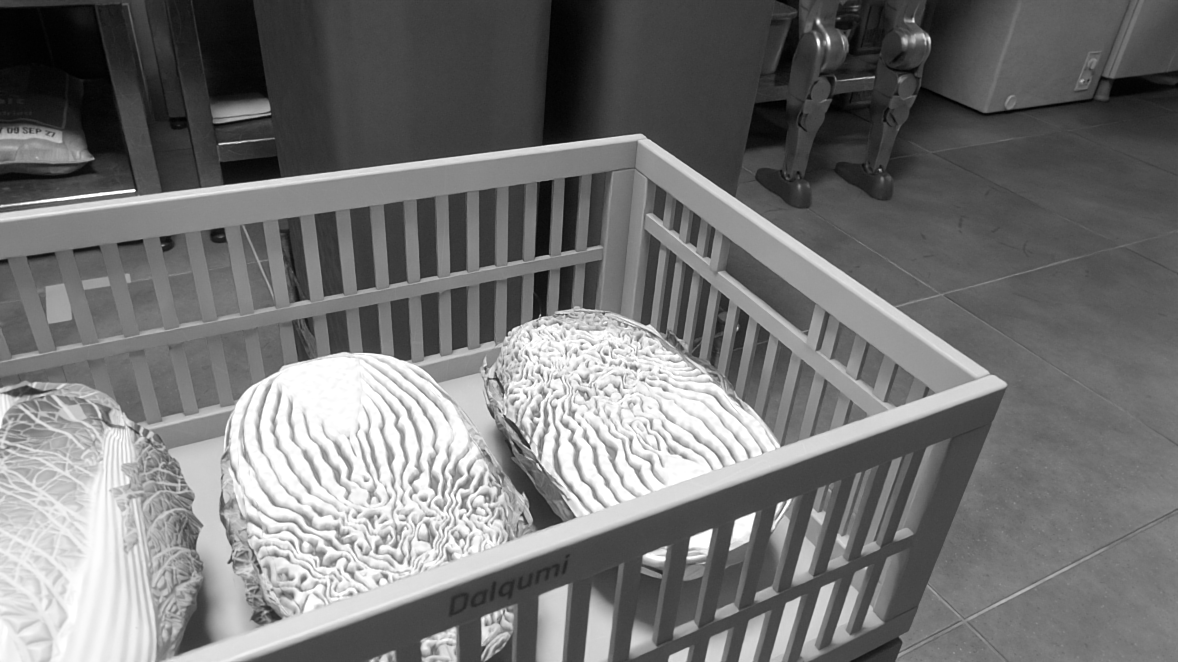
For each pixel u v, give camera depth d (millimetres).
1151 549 1202
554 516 655
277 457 566
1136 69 3000
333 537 518
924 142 2529
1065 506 1261
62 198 1519
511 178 710
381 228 681
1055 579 1140
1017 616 1083
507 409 647
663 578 419
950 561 1151
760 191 2129
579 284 811
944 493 513
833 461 431
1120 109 2979
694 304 736
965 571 1139
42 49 1976
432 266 921
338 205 648
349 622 319
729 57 964
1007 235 2034
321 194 637
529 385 670
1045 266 1919
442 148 853
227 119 1679
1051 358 1596
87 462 467
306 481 553
